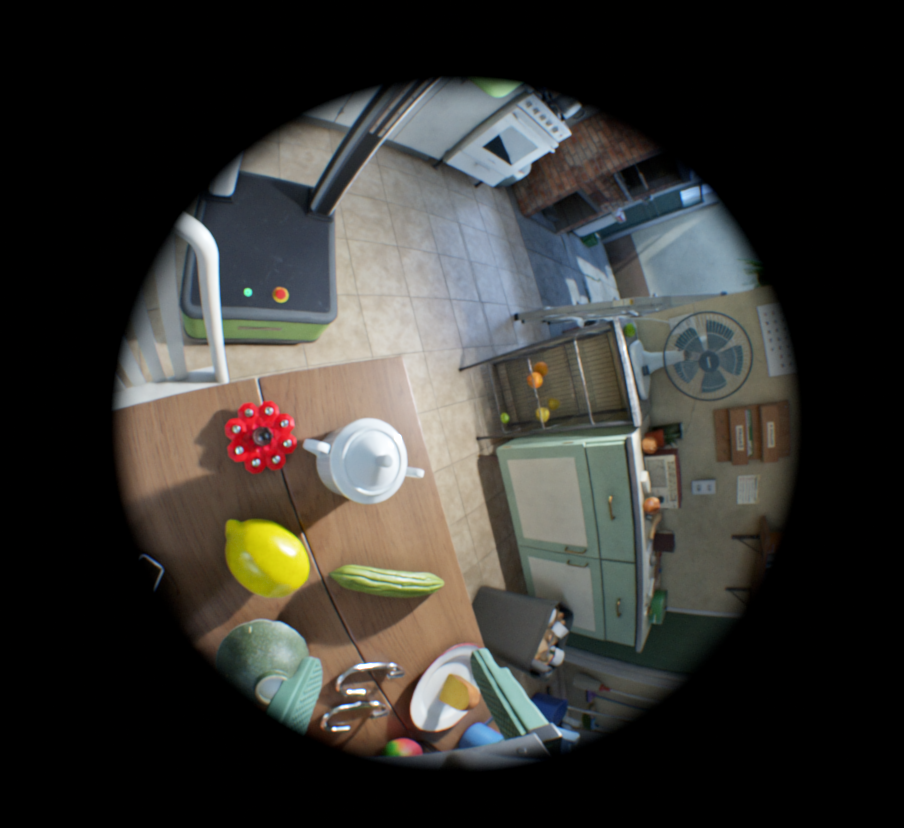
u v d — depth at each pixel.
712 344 0.816
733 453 0.995
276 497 0.306
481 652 0.174
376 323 1.294
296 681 0.124
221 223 0.623
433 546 0.453
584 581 1.307
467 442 1.623
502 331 1.970
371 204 1.315
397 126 1.206
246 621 0.255
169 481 0.226
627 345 1.049
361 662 0.340
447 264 1.663
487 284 1.917
